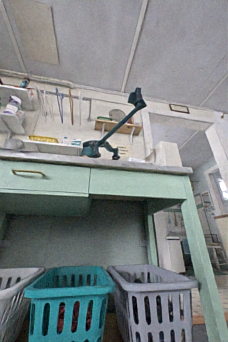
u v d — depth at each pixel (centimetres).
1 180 59.9
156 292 56.2
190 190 75.7
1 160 63.7
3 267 94.3
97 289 51.1
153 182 73.8
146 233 118.1
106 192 66.5
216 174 364.3
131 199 127.2
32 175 63.3
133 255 112.1
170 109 204.2
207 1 122.3
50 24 134.7
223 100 208.4
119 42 147.5
